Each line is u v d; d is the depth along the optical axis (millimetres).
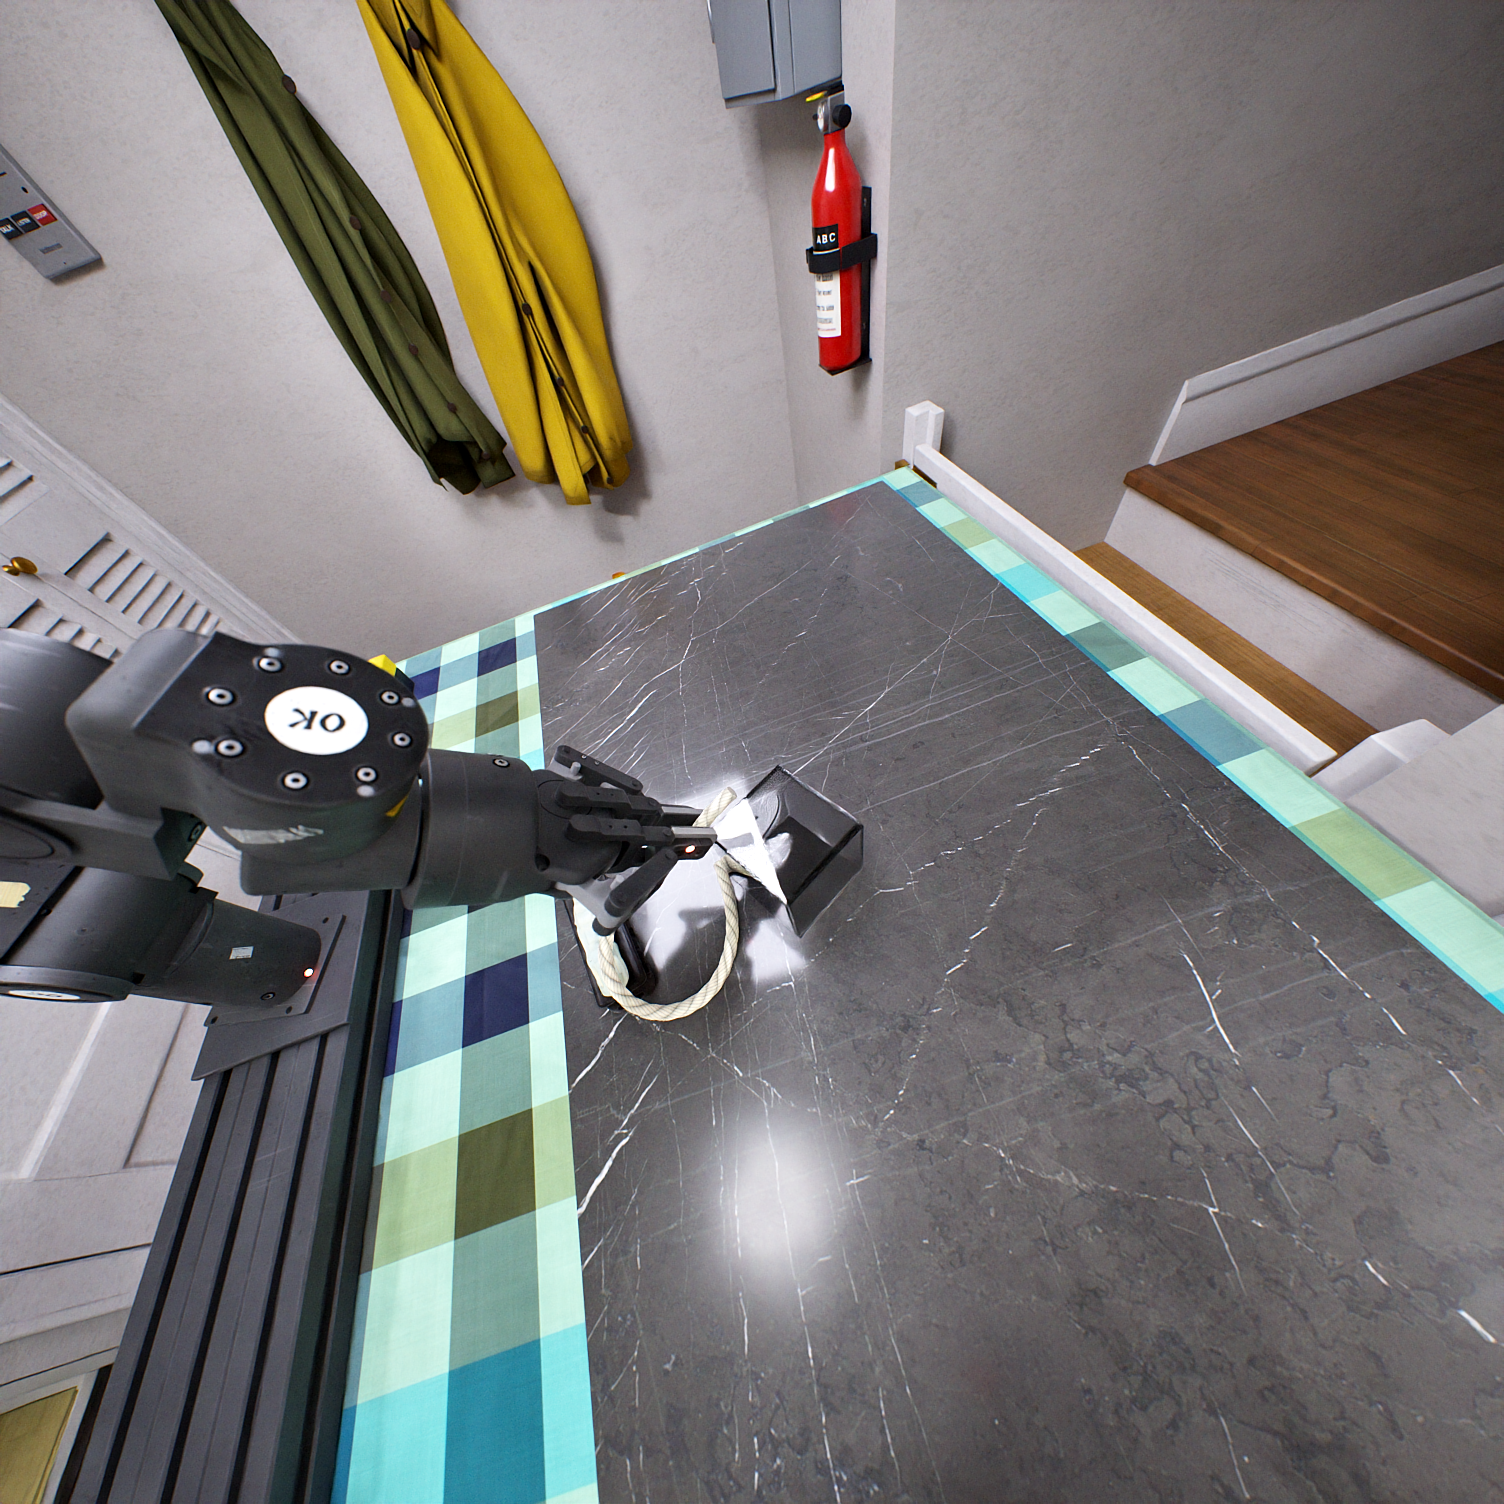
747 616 587
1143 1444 214
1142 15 621
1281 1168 249
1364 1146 247
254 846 153
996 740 420
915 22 582
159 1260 305
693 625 600
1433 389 1057
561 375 1099
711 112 962
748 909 386
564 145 948
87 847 160
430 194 876
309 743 142
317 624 1530
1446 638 748
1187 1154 259
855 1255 266
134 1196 829
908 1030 318
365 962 398
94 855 165
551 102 908
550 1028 370
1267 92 704
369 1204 332
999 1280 249
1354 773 430
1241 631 1035
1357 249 894
